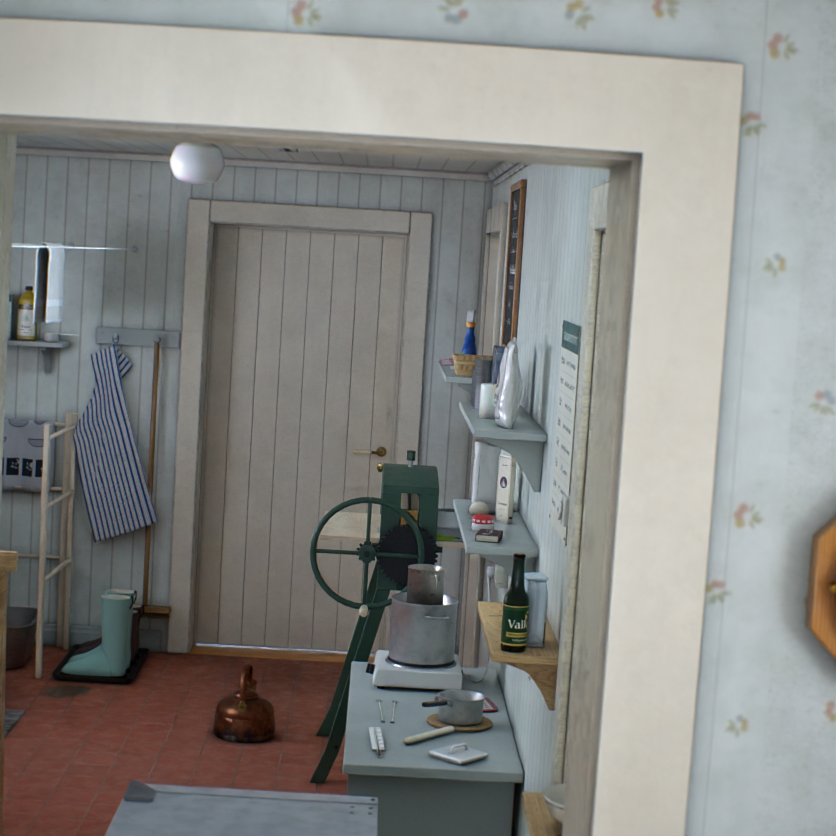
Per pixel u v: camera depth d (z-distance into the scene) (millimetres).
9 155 4622
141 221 7981
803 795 2021
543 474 4834
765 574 1994
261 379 8219
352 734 5130
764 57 1938
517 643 4070
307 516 8286
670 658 1981
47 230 7975
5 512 8095
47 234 7977
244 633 8334
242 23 1922
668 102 1921
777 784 2019
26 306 7892
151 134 2006
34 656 7906
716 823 2022
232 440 8244
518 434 4786
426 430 8102
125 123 1930
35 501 8093
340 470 8269
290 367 8217
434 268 8031
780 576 1995
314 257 8170
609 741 1989
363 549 6152
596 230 3799
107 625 7529
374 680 5674
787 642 2003
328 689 7666
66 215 7970
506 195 7037
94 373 8043
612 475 1979
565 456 4268
